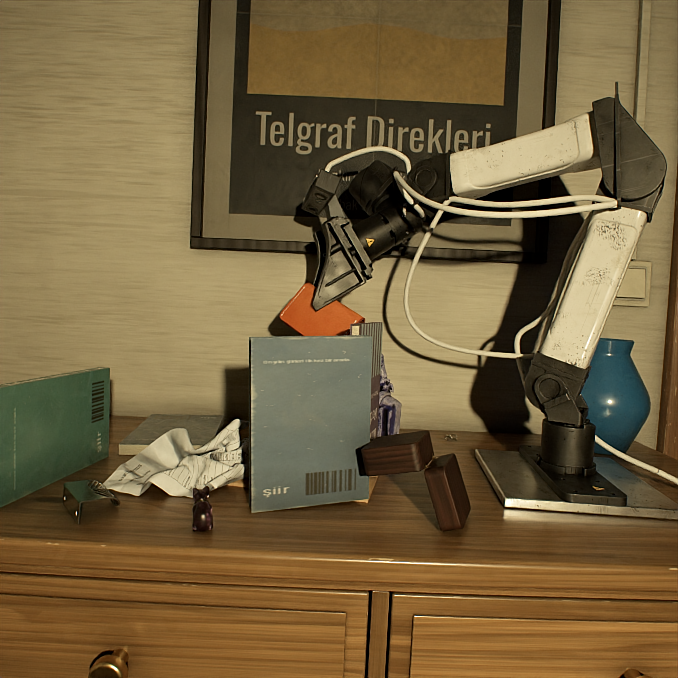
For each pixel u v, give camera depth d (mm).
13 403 495
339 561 424
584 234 647
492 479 609
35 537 429
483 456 698
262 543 440
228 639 442
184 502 522
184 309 892
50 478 552
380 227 710
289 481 513
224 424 866
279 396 502
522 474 625
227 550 426
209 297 891
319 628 442
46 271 888
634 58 869
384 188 729
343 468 530
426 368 897
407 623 445
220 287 890
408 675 447
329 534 464
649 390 899
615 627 442
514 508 545
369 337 527
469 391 899
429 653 443
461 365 897
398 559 425
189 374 898
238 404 900
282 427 506
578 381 590
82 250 886
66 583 443
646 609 444
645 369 897
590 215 640
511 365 897
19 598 440
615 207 567
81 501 458
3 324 893
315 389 514
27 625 442
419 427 903
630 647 443
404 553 433
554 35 846
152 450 623
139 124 875
